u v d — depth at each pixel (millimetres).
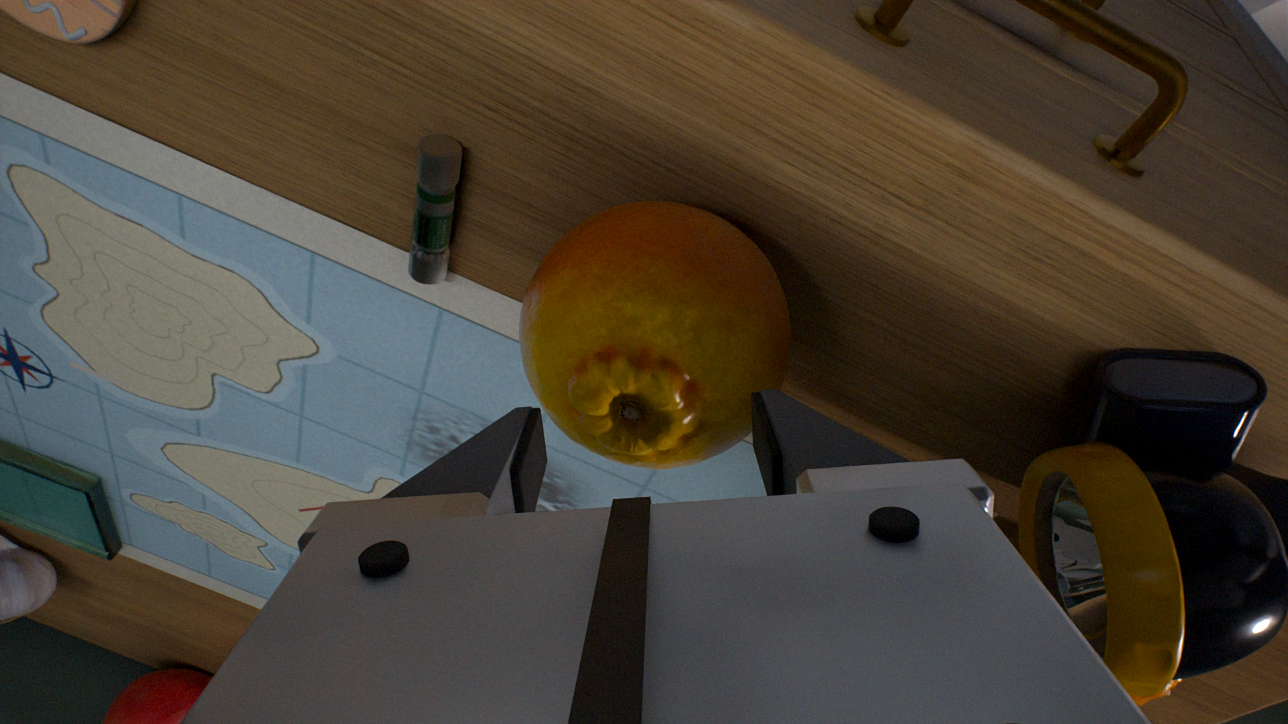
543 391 227
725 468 331
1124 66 382
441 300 304
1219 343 243
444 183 253
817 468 137
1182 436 237
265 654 87
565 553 101
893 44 281
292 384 360
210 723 78
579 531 106
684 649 83
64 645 667
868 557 96
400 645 87
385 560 100
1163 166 312
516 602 93
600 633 71
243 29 246
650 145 241
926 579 91
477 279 294
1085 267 236
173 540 493
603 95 234
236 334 345
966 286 249
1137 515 211
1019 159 221
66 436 438
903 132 221
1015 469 296
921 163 226
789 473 144
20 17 253
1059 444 283
